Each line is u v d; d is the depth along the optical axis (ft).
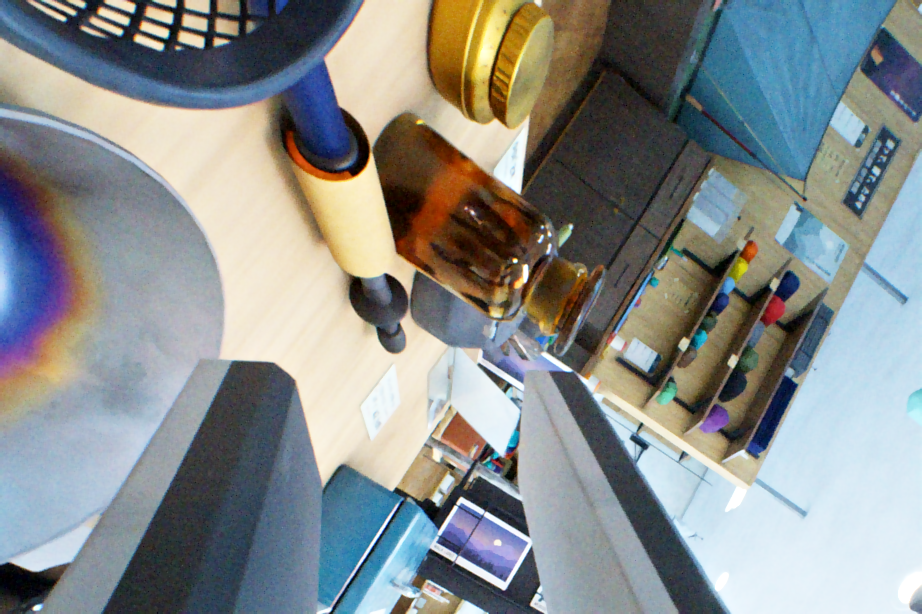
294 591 0.185
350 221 0.817
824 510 11.327
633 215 9.393
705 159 9.890
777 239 12.166
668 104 9.732
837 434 12.693
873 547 9.158
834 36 10.852
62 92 0.517
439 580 3.092
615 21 9.023
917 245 14.527
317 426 1.339
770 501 14.111
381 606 1.987
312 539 0.222
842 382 14.060
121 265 0.557
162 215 0.507
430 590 17.210
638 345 11.005
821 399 14.717
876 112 13.245
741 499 16.078
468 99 0.973
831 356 15.792
